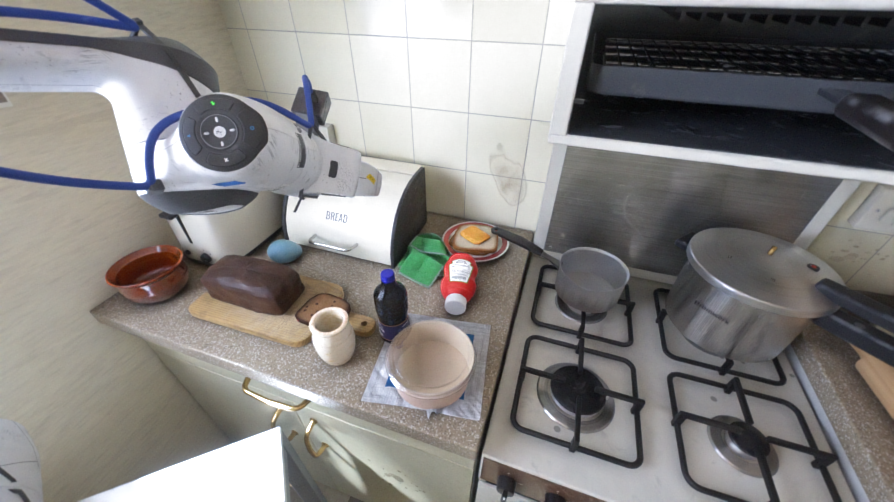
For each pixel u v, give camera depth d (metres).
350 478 1.018
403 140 0.950
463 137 0.889
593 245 0.896
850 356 0.666
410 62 0.821
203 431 1.126
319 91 0.492
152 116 0.341
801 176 0.663
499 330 0.716
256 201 0.878
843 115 0.325
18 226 0.634
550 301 0.849
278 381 0.634
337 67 0.888
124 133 0.347
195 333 0.712
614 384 0.679
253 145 0.320
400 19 0.774
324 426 0.820
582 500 0.558
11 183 0.615
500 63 0.760
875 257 0.746
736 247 0.649
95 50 0.319
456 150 0.916
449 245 0.910
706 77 0.395
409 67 0.829
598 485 0.547
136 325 0.728
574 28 0.382
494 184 0.939
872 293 0.748
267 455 0.716
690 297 0.682
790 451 0.584
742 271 0.606
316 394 0.612
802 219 0.706
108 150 0.737
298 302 0.753
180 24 0.816
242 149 0.318
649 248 0.851
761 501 0.530
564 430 0.612
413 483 0.855
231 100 0.318
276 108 0.391
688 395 0.661
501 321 0.734
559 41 0.702
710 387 0.674
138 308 0.764
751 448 0.564
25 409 0.697
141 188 0.325
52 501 0.773
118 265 0.765
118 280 0.753
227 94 0.317
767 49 0.544
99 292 0.775
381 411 0.585
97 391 0.812
